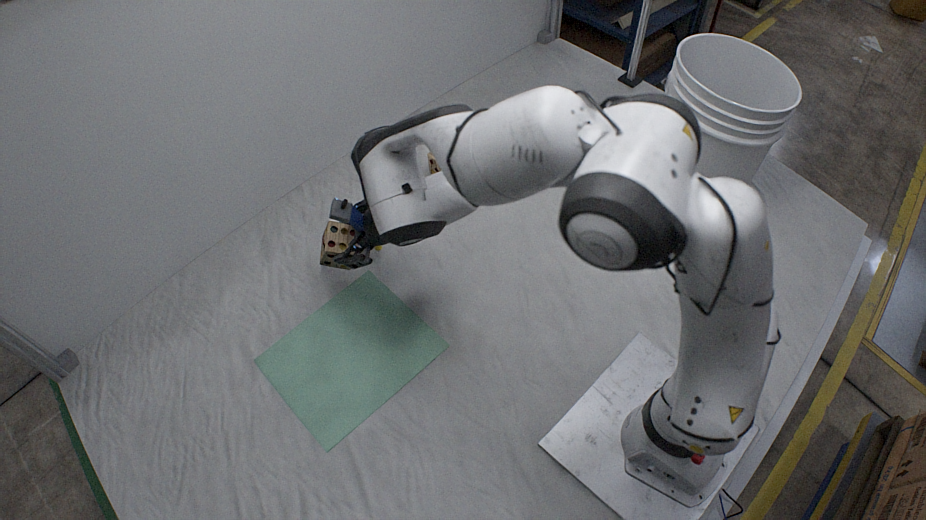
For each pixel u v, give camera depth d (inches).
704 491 33.55
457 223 48.77
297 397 39.12
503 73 62.32
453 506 34.53
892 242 86.81
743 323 19.99
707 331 21.04
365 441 37.30
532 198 50.37
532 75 62.02
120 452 36.17
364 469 36.09
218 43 35.81
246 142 43.91
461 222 48.83
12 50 24.46
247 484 35.27
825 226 48.01
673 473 32.65
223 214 46.80
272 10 37.46
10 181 28.66
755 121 37.42
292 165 49.80
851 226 48.00
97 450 36.12
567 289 44.43
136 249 41.12
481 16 55.95
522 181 20.88
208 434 37.41
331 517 34.06
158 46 32.15
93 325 41.44
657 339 41.47
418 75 54.97
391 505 34.60
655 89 60.54
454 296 44.28
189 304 44.27
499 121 20.25
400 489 35.26
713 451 22.72
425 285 44.96
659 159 17.60
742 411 22.11
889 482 46.32
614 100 20.73
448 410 38.61
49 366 37.80
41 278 34.60
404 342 41.73
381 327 42.54
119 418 37.86
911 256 84.59
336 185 51.99
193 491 34.74
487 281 45.06
